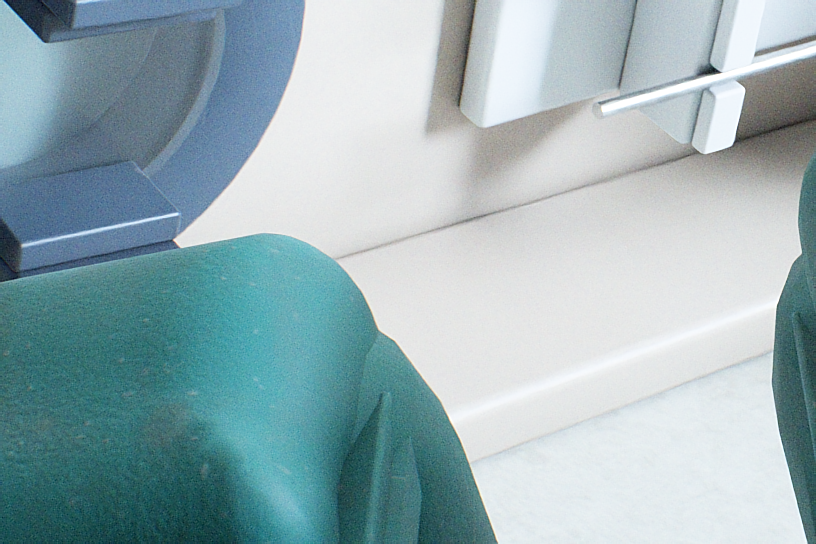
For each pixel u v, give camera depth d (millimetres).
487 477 411
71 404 115
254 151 371
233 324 118
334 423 119
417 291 427
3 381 117
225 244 123
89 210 338
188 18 325
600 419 432
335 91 409
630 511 412
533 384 411
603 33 438
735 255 460
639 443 429
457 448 129
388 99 420
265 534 110
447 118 433
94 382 116
